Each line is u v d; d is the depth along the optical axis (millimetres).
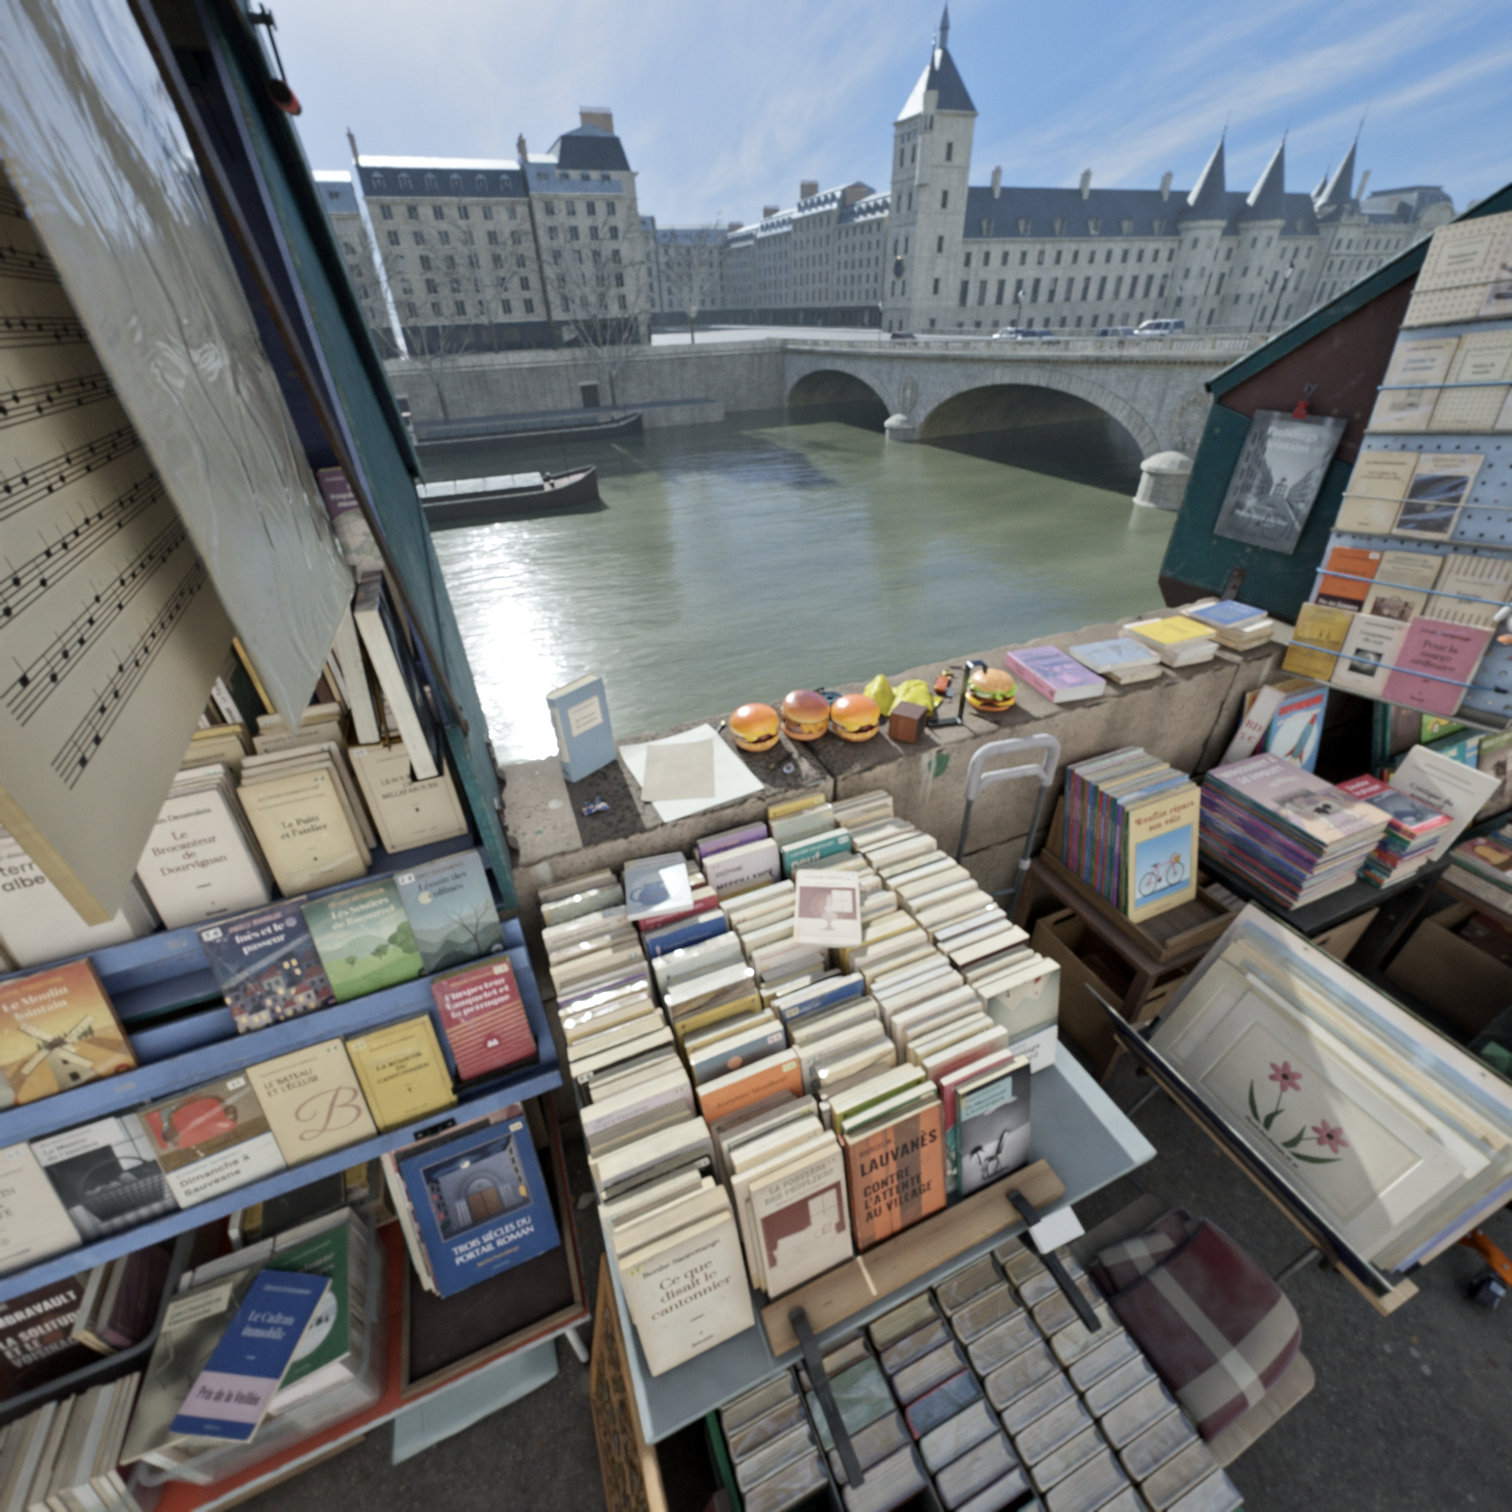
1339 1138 1180
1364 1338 1301
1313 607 1703
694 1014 1000
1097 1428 896
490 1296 1156
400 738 948
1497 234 1305
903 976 1044
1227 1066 1337
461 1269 1160
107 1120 910
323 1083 995
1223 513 2013
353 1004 963
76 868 194
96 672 234
